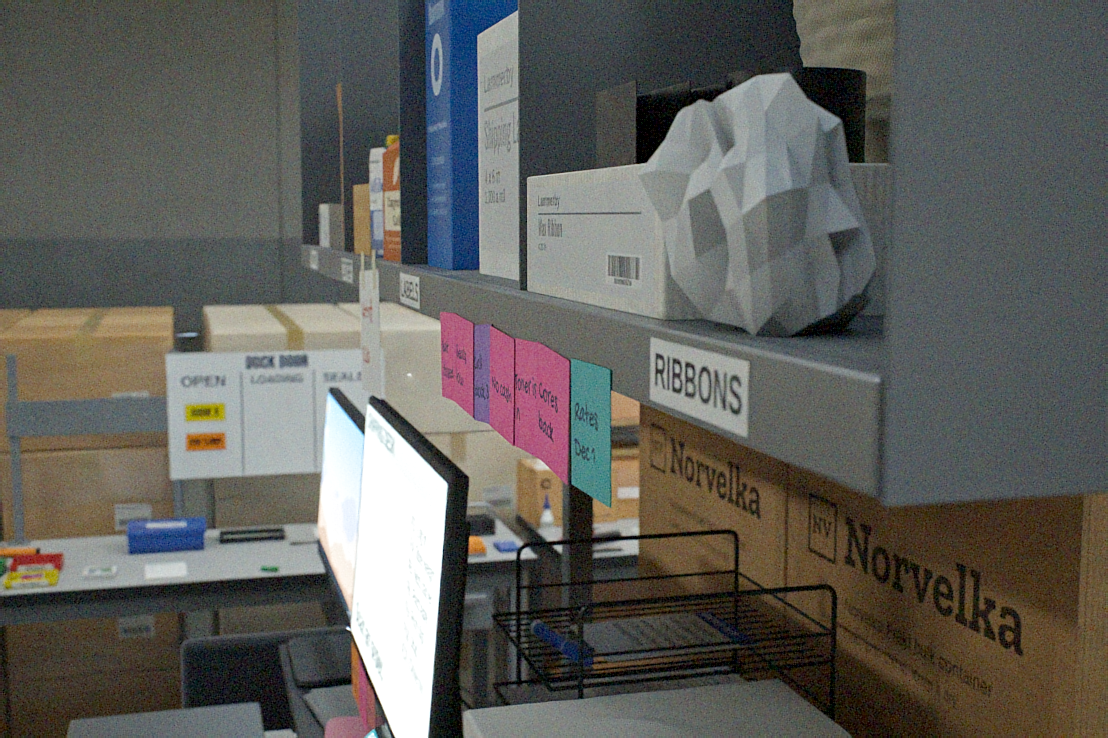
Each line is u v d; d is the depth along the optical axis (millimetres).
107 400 3746
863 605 1506
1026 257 379
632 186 622
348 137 1736
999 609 1251
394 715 1541
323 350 3893
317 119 2191
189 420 3810
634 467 4351
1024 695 1218
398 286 1209
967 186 371
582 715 1225
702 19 847
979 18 366
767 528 1752
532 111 824
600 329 621
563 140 831
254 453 3871
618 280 646
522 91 821
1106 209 384
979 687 1287
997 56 369
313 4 2170
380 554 1709
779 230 493
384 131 1748
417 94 1279
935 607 1360
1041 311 382
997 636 1256
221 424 3837
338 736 1811
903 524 1416
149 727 2117
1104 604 1147
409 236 1292
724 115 529
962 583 1311
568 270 730
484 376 865
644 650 1307
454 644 1335
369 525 1815
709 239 527
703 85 852
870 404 377
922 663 1387
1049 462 388
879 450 376
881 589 1466
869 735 1503
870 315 615
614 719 1215
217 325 4187
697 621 1496
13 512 3716
